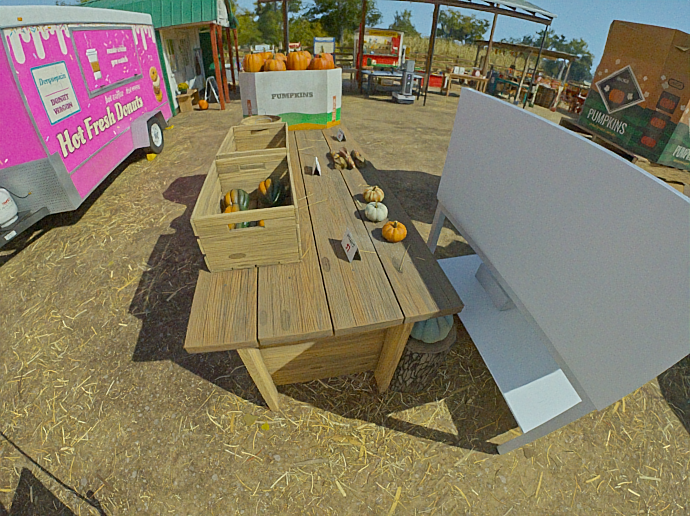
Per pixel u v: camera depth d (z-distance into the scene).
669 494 0.843
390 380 1.354
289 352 1.164
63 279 1.911
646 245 0.531
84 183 2.426
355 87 8.935
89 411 1.189
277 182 1.113
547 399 1.185
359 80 8.549
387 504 1.033
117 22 2.707
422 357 1.191
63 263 2.056
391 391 1.473
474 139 1.177
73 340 1.506
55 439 1.025
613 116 1.752
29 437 0.985
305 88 1.840
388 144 4.423
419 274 0.924
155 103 4.158
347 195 1.298
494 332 1.510
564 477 1.054
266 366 1.214
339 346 1.214
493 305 1.665
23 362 1.305
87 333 1.566
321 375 1.387
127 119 3.284
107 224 2.538
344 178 1.432
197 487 1.022
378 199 1.229
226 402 1.365
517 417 1.128
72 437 1.061
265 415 1.334
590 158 0.657
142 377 1.403
